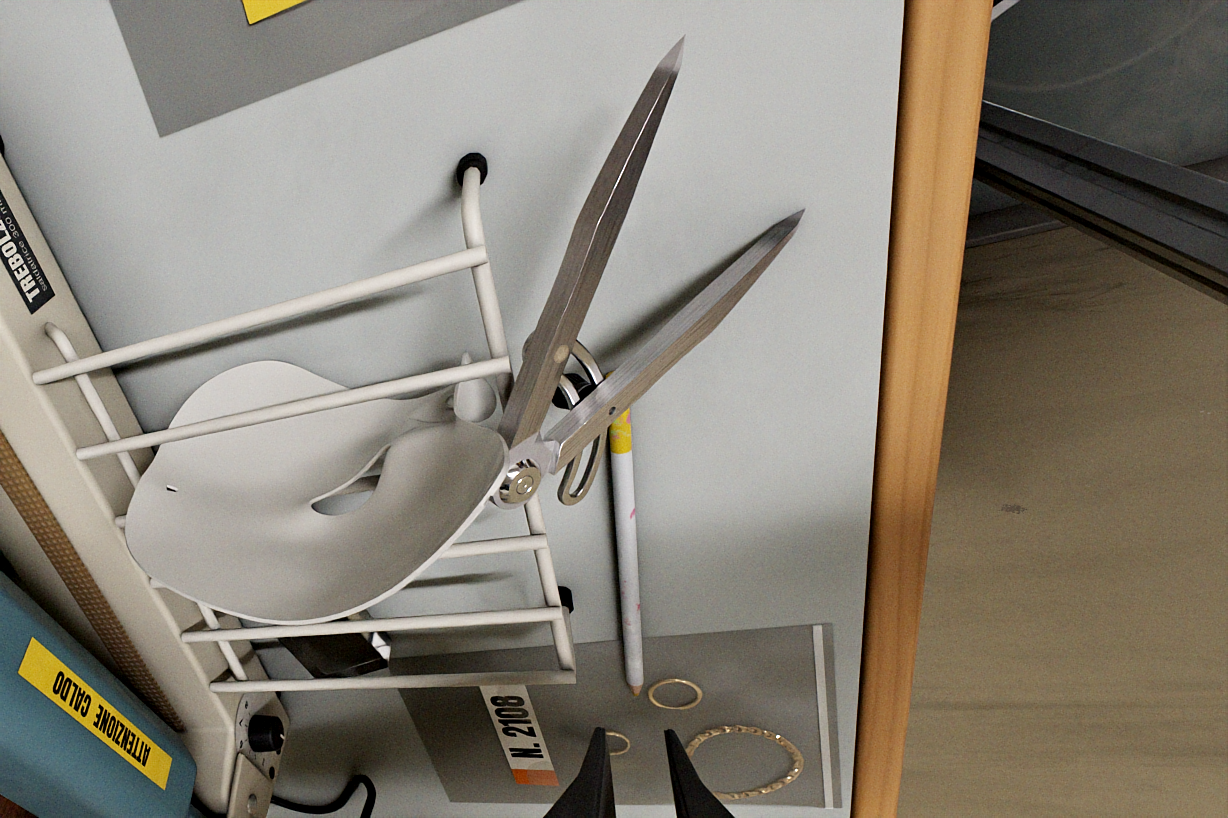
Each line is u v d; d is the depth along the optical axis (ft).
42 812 1.154
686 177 0.846
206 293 1.111
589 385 0.865
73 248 1.131
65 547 1.204
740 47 0.765
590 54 0.805
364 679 1.200
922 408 0.919
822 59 0.752
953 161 0.770
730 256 0.881
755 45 0.760
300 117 0.928
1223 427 1.912
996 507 1.975
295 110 0.925
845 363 0.913
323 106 0.913
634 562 1.137
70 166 1.054
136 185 1.042
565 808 0.707
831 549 1.064
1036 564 1.806
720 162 0.828
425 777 1.669
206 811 1.357
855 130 0.777
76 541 1.198
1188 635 1.556
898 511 1.004
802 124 0.787
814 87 0.766
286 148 0.955
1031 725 1.532
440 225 0.956
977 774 1.499
